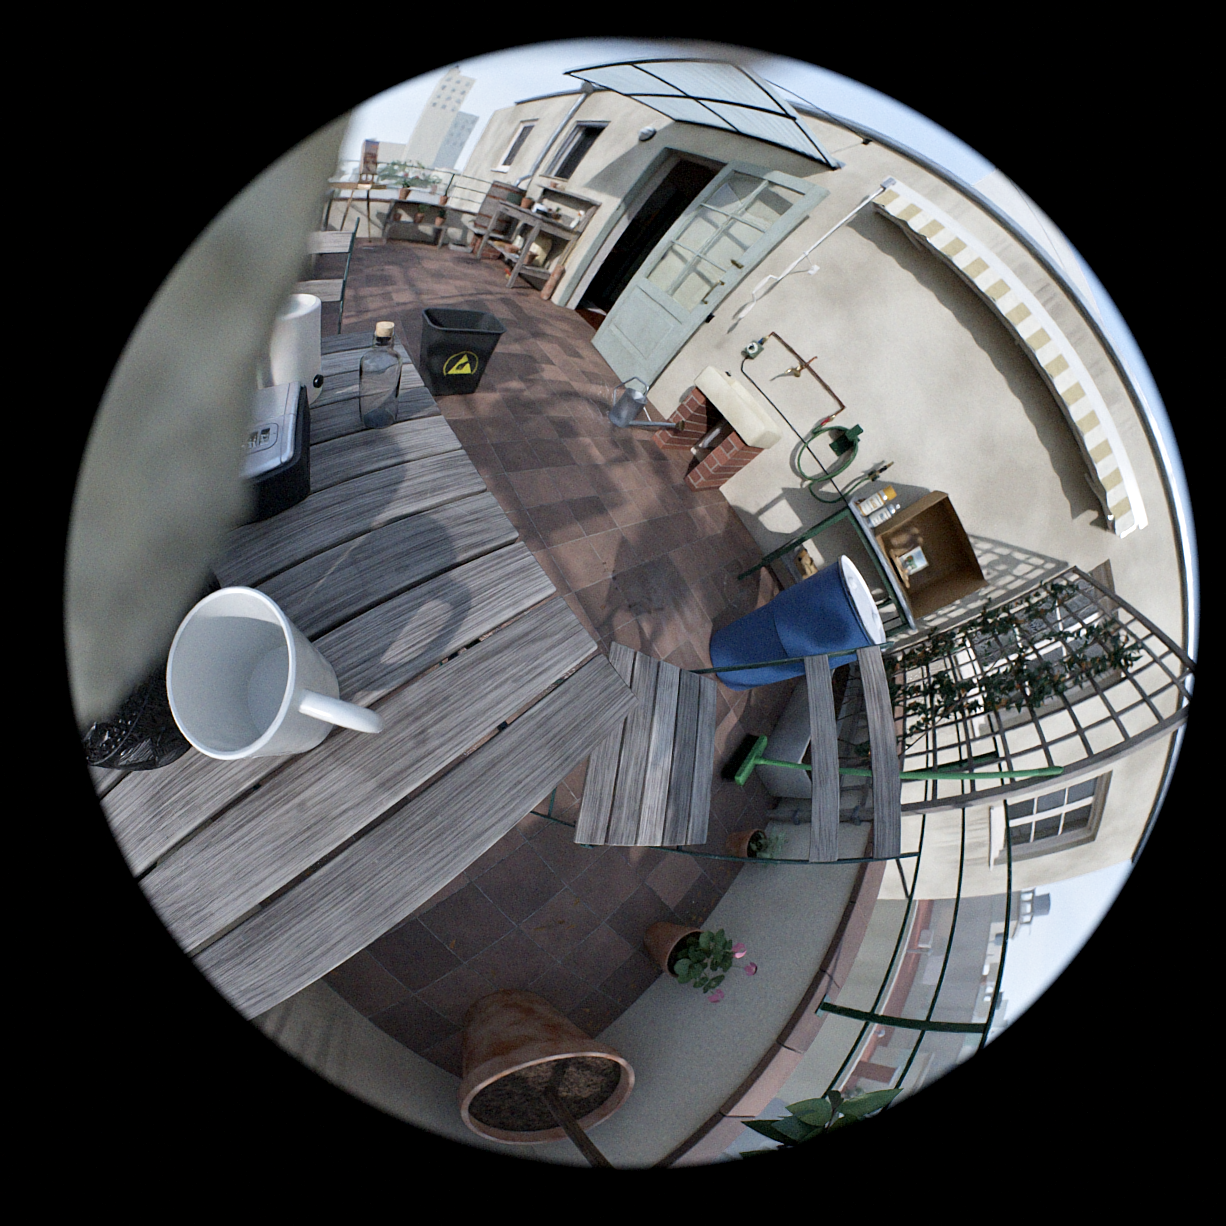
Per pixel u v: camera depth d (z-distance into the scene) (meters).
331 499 0.170
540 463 1.316
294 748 0.089
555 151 1.262
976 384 0.801
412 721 0.159
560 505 1.279
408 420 0.239
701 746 0.592
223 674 0.074
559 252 2.079
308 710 0.083
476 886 0.566
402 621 0.179
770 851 0.865
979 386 0.793
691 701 0.626
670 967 0.557
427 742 0.159
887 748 0.396
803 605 1.016
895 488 1.399
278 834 0.077
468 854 0.141
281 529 0.139
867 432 1.388
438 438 0.248
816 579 1.020
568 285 2.243
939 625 1.429
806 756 1.166
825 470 1.656
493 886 0.588
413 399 0.245
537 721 0.206
